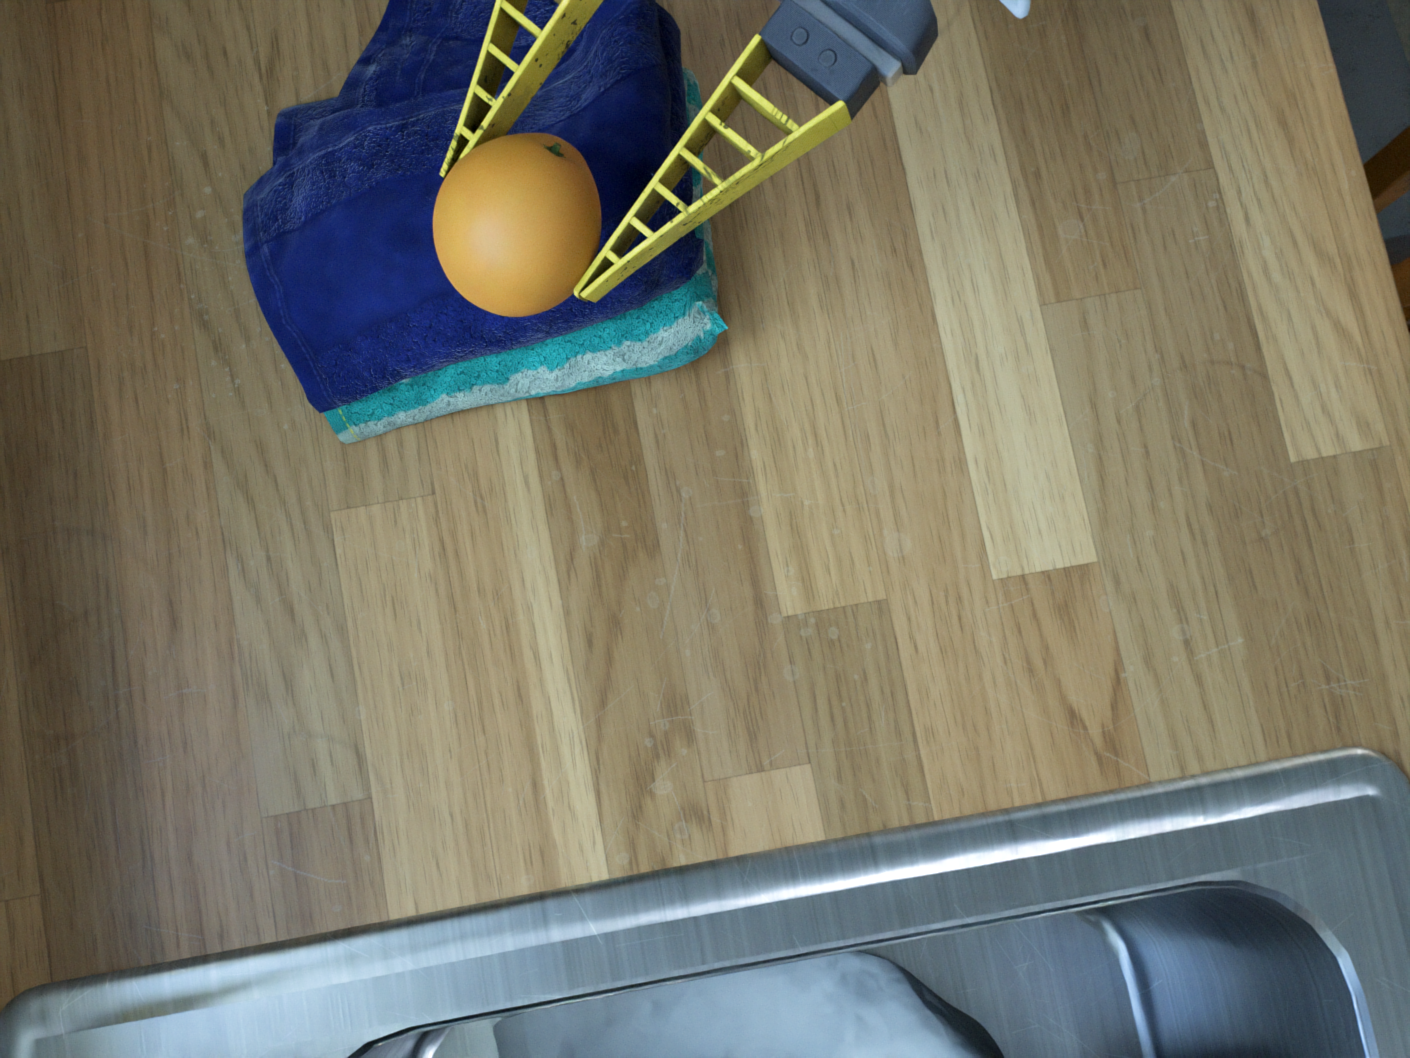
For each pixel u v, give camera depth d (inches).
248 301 19.40
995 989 24.58
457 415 19.18
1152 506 19.09
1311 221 19.75
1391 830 18.31
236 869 18.21
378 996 17.89
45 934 18.06
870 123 19.90
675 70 18.21
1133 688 18.70
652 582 18.85
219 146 19.74
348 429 18.67
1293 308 19.55
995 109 19.95
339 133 17.51
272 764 18.42
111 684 18.56
